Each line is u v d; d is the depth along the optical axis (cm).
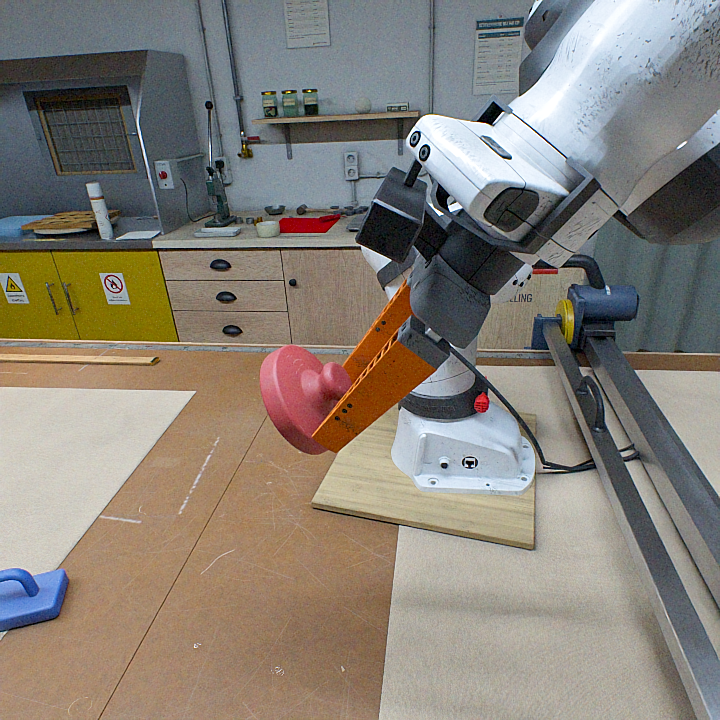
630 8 24.0
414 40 235.1
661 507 70.9
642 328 272.2
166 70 237.3
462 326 29.9
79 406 103.3
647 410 85.7
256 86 253.8
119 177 273.4
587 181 25.5
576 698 49.6
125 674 54.0
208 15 242.5
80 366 119.9
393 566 64.7
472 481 74.5
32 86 258.4
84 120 263.8
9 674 54.6
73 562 67.7
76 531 72.6
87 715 50.5
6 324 267.6
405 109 234.8
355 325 238.4
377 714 49.3
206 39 247.4
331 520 72.2
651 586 53.7
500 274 31.5
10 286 256.2
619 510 63.6
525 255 30.4
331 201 274.7
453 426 72.4
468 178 24.2
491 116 30.4
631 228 40.6
